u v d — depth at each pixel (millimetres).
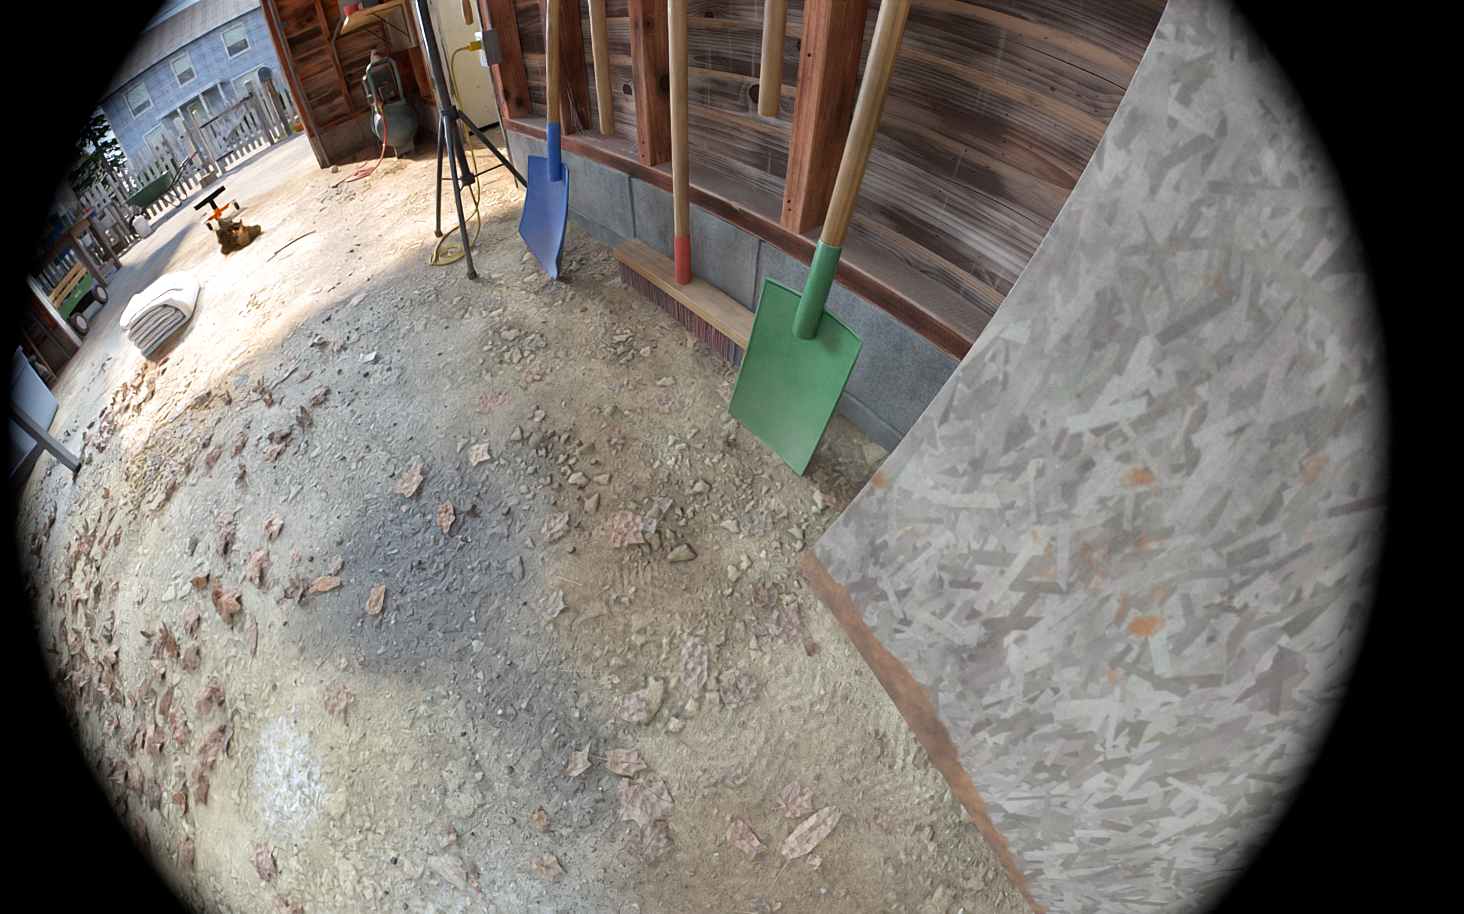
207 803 327
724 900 380
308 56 1640
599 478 738
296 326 1040
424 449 772
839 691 540
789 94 588
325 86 1876
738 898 381
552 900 371
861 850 409
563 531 679
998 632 382
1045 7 257
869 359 692
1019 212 442
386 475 738
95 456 733
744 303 870
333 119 2081
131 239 2862
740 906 375
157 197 2837
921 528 453
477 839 409
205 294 1283
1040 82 321
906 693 501
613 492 722
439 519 684
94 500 632
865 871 391
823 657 569
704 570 647
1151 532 246
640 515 699
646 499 715
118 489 666
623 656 572
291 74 1603
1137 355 239
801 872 398
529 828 428
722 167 805
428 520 688
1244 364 167
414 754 466
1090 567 295
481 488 725
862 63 469
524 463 754
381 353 942
